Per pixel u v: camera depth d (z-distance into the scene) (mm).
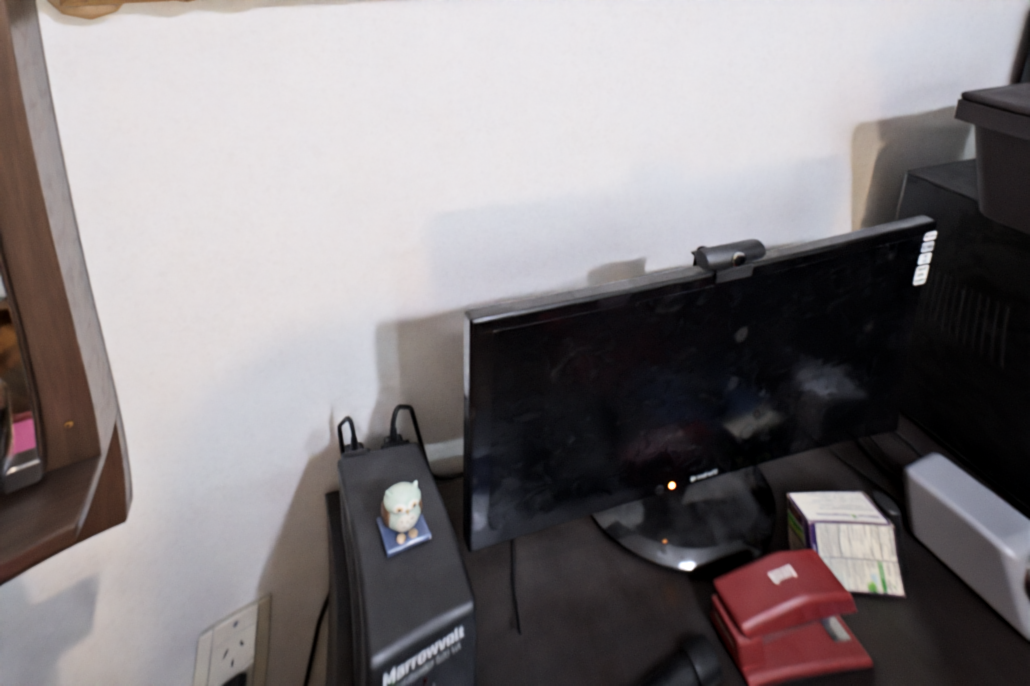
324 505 849
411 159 750
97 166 653
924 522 782
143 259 691
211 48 654
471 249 805
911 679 711
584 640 683
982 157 741
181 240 697
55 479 616
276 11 663
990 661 738
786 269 700
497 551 745
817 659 696
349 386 808
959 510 752
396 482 702
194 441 767
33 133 550
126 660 811
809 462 862
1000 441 842
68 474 619
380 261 773
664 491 747
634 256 883
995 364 819
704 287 671
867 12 890
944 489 767
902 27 918
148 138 660
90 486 606
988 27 973
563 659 673
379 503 676
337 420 817
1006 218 735
